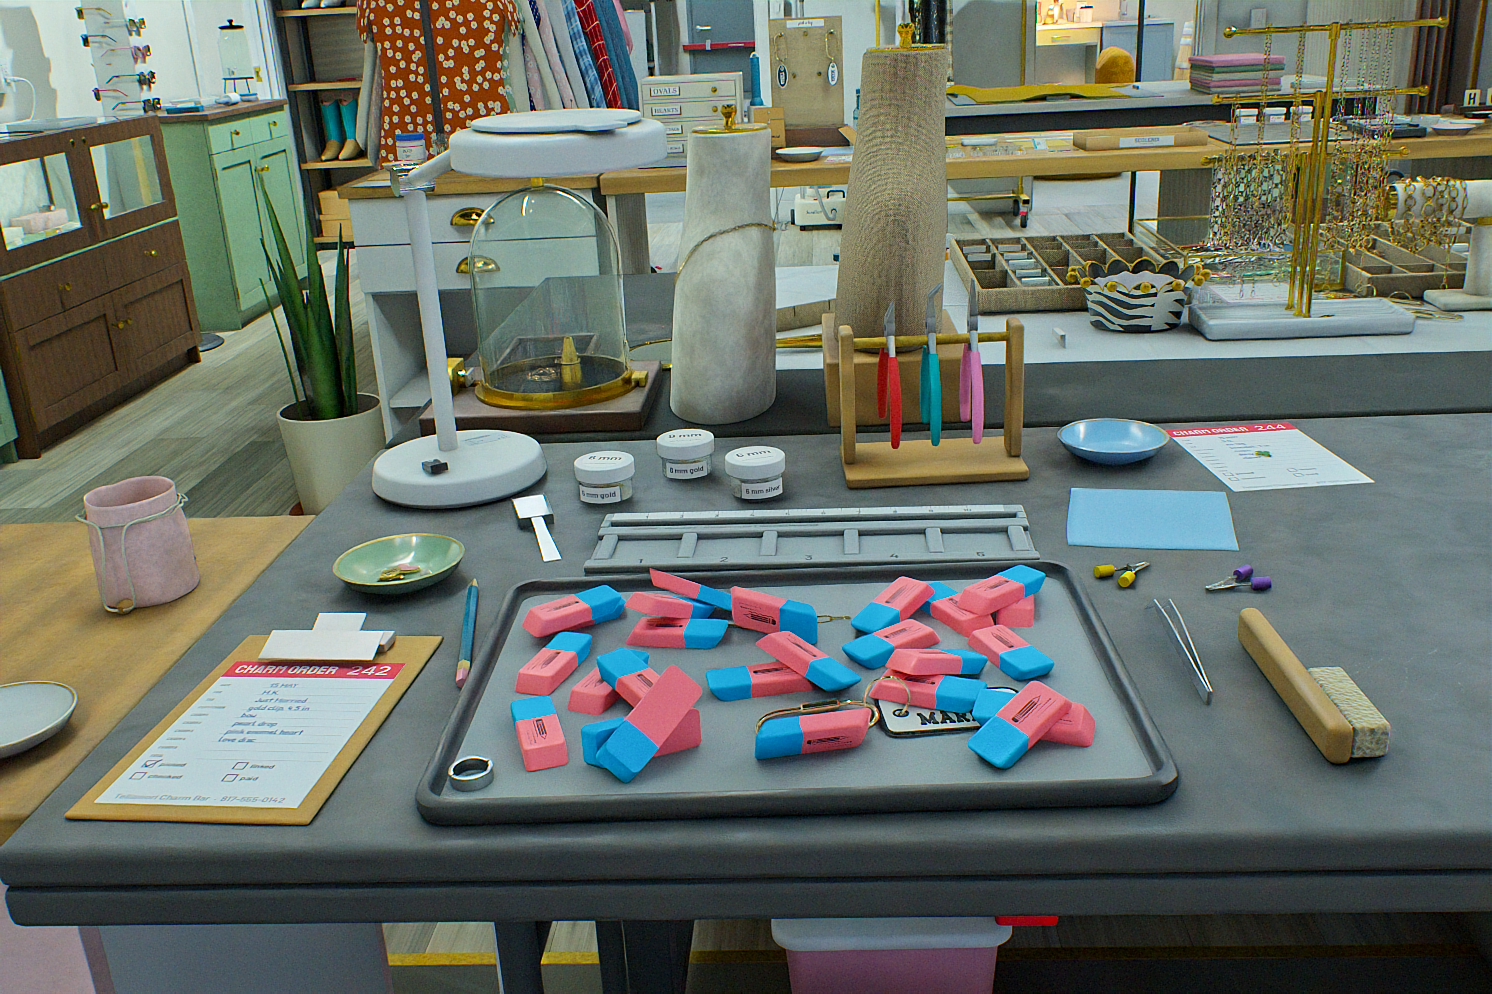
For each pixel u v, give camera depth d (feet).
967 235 23.629
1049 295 5.032
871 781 2.090
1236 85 14.542
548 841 2.011
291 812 2.098
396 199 10.046
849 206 3.831
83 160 14.799
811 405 4.081
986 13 24.641
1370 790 2.025
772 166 9.859
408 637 2.668
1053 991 5.823
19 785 2.478
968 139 10.644
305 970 3.579
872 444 3.587
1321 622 2.553
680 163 10.254
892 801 2.018
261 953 3.312
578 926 6.392
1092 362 4.381
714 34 43.538
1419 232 4.708
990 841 1.965
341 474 11.306
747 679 2.361
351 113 25.180
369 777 2.201
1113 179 29.320
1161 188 11.199
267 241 20.155
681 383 3.937
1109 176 29.558
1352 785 2.040
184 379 16.731
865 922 5.387
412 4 12.168
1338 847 1.933
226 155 18.856
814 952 5.386
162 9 20.032
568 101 13.346
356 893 2.046
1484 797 1.994
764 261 3.865
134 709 2.465
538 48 12.700
